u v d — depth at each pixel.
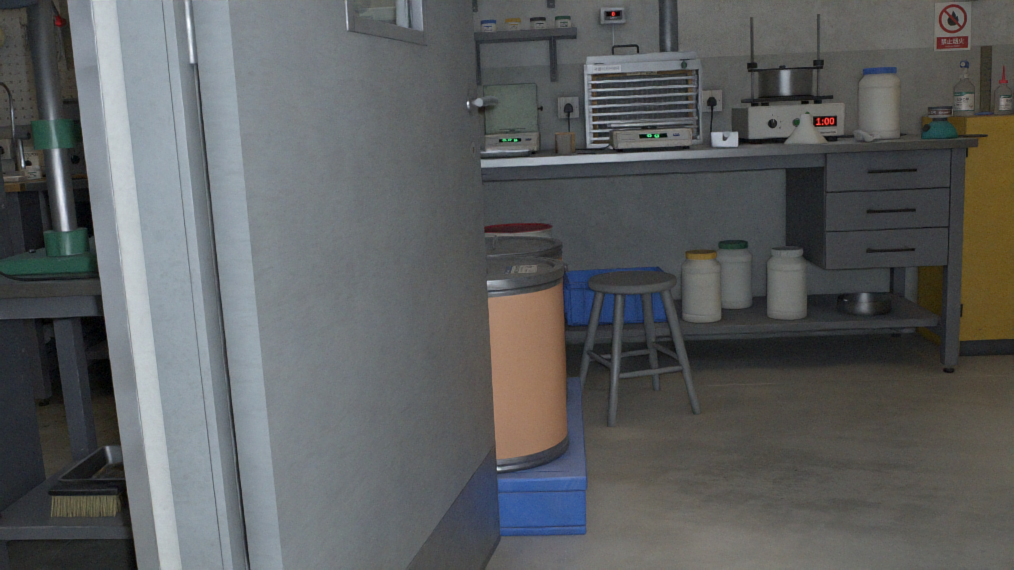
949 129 3.332
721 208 4.042
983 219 3.548
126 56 1.012
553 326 2.334
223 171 1.096
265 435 1.148
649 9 3.911
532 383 2.297
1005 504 2.326
